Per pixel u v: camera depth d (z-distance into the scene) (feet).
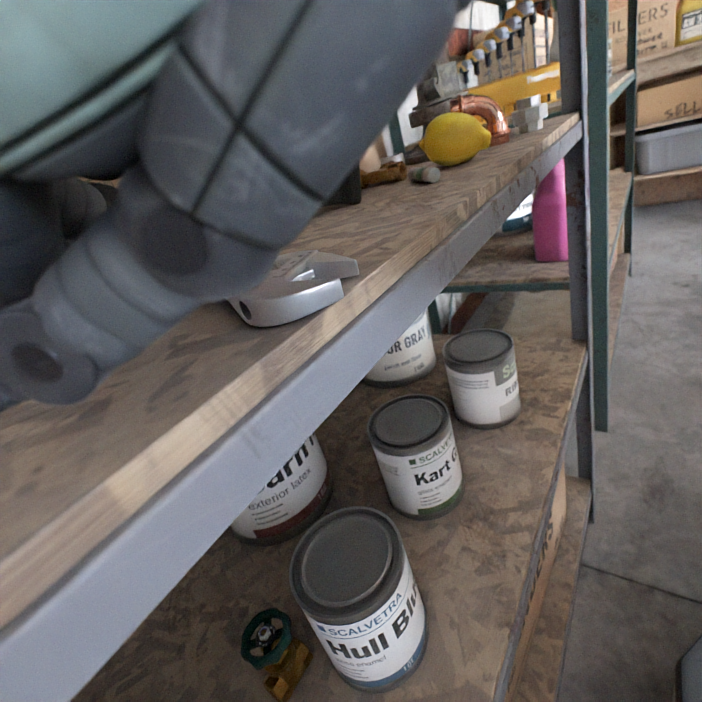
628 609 2.664
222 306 0.648
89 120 0.170
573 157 2.147
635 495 3.338
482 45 3.324
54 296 0.236
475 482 1.847
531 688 2.139
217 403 0.385
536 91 3.480
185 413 0.368
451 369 2.068
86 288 0.229
